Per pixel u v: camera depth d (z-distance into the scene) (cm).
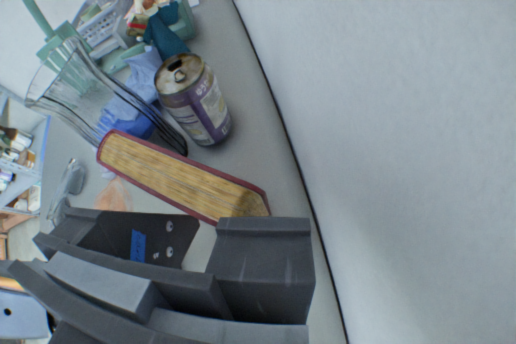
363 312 14.3
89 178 28.3
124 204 26.6
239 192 9.4
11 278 6.5
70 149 30.3
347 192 13.2
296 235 5.0
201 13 36.3
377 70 6.3
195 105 18.1
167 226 10.6
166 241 10.5
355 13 5.9
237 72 30.7
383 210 9.0
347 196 13.4
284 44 16.1
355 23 6.2
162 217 10.2
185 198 9.5
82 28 31.0
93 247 5.5
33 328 6.8
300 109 18.5
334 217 17.6
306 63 13.0
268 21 17.9
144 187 9.5
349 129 10.4
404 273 7.8
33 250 107.2
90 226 5.6
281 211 25.2
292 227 5.0
